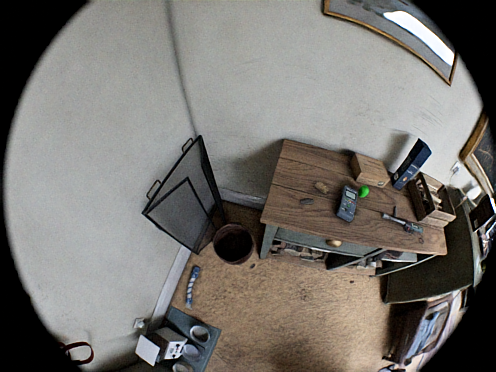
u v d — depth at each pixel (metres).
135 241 0.586
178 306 0.880
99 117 0.295
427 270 0.426
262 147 0.840
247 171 1.050
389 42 0.188
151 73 0.423
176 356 0.534
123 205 0.499
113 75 0.270
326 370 0.469
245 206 1.418
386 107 0.399
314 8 0.218
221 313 0.875
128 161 0.485
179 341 0.615
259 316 0.861
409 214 0.445
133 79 0.359
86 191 0.312
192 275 1.003
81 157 0.270
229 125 0.783
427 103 0.253
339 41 0.293
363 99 0.431
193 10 0.287
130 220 0.547
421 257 0.449
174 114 0.667
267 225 0.554
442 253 0.279
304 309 0.869
